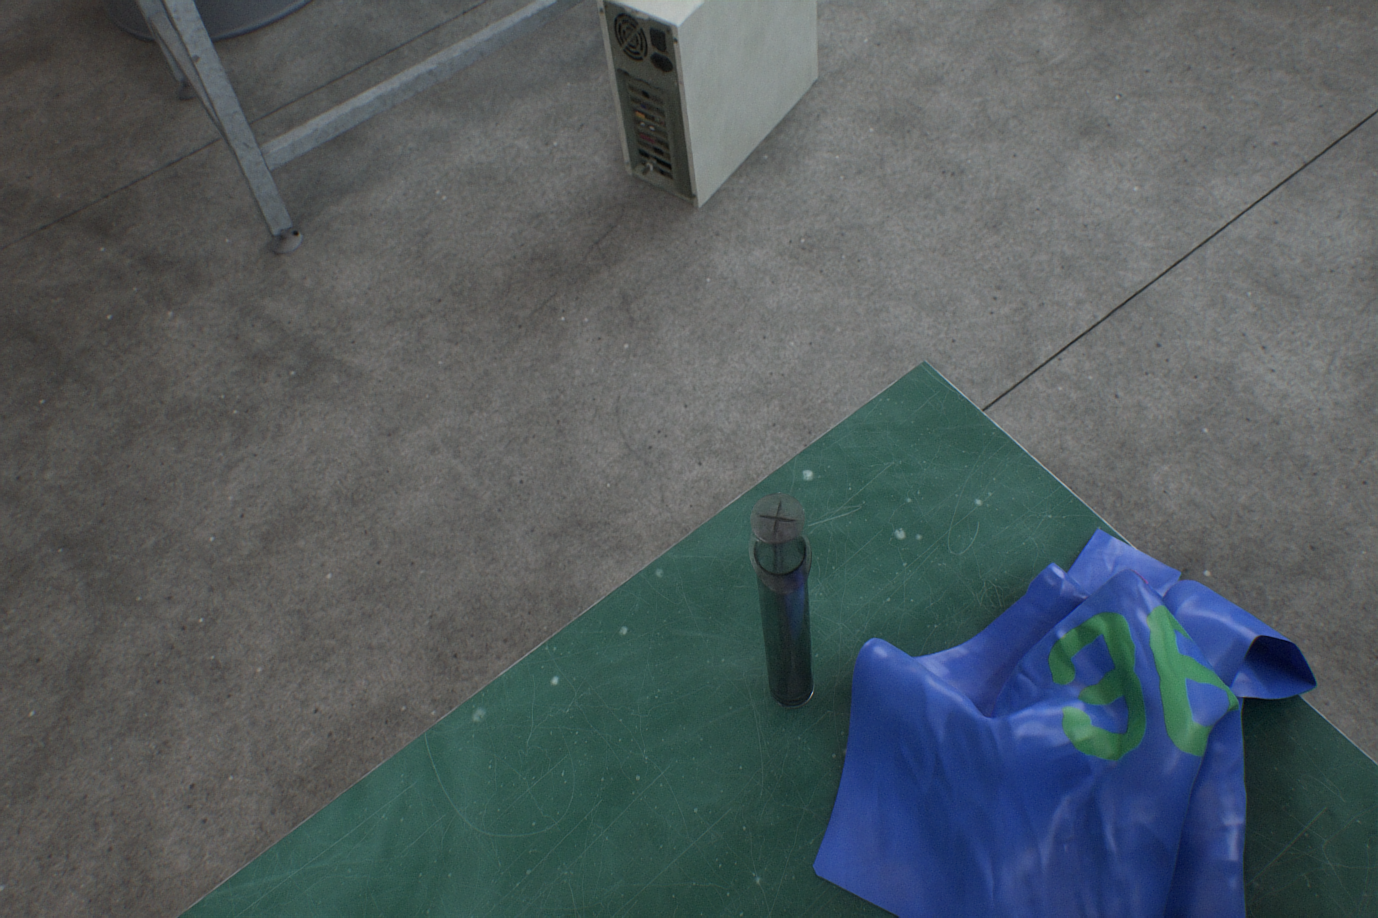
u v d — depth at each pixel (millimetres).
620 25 1932
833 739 575
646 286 1953
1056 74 2148
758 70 2049
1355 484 1553
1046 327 1784
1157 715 476
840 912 526
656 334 1882
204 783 1501
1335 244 1810
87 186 2314
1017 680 537
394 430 1827
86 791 1517
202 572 1705
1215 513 1552
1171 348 1729
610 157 2175
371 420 1846
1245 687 541
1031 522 636
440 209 2143
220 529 1750
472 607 1608
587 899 543
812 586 629
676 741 584
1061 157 2011
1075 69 2149
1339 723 1367
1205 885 484
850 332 1830
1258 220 1861
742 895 536
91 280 2139
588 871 551
